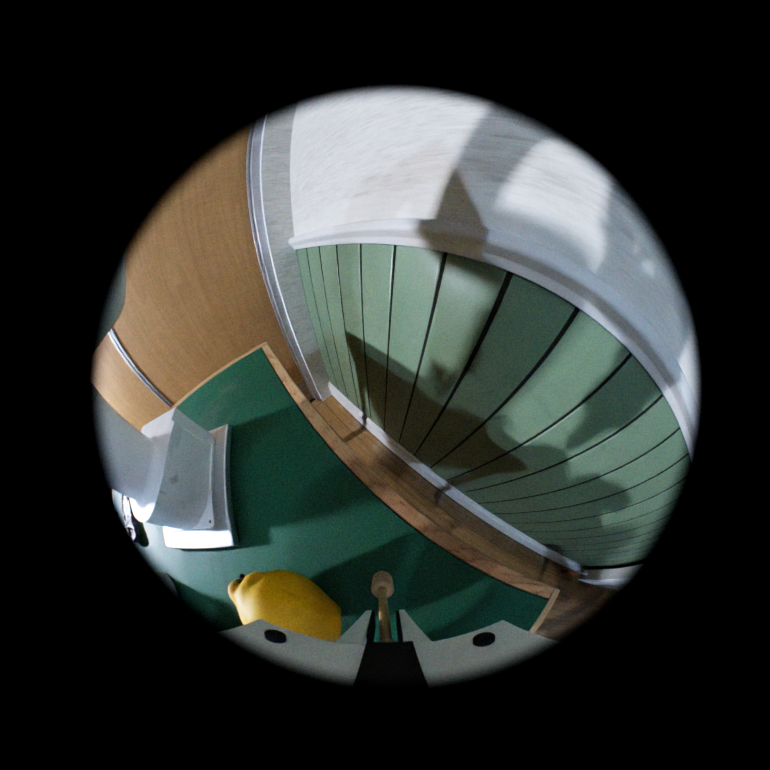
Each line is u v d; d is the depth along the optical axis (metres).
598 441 0.141
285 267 0.424
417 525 0.135
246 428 0.181
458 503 0.686
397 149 0.087
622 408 0.098
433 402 0.400
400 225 0.170
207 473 0.108
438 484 0.698
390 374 0.458
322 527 0.124
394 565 0.105
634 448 0.083
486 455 0.368
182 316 0.232
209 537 0.065
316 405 1.013
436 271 0.207
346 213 0.222
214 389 0.215
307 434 0.192
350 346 0.526
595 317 0.093
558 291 0.112
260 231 0.281
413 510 0.146
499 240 0.116
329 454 0.179
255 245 0.311
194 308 0.259
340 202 0.208
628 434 0.093
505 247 0.117
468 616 0.058
